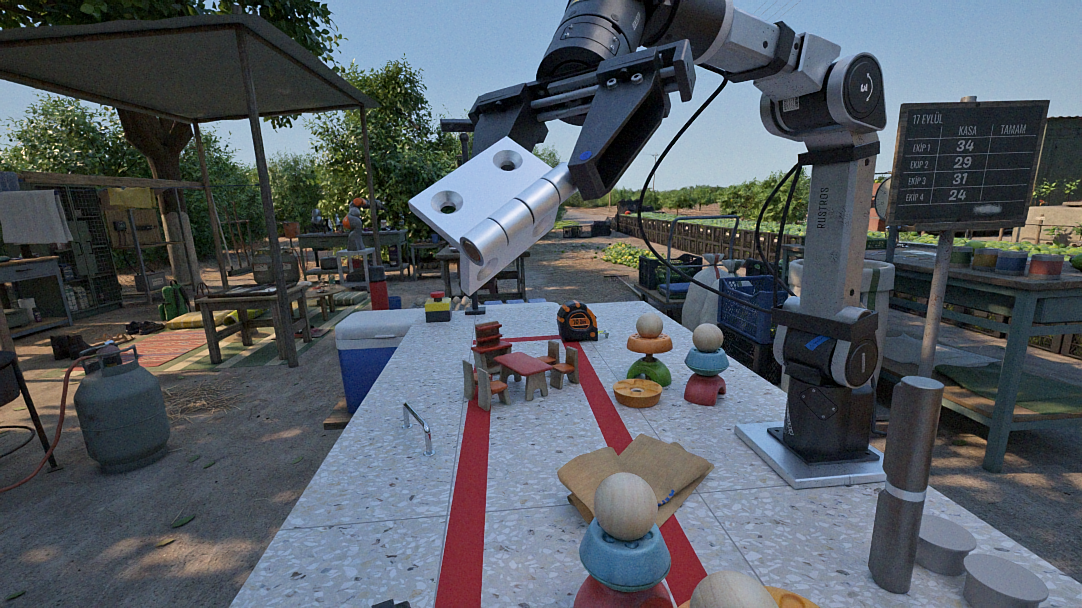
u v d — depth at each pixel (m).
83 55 3.268
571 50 0.295
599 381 0.868
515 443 0.657
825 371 0.546
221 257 5.907
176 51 3.335
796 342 0.575
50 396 3.103
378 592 0.412
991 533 0.455
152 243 6.513
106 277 5.909
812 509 0.499
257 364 3.597
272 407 2.805
